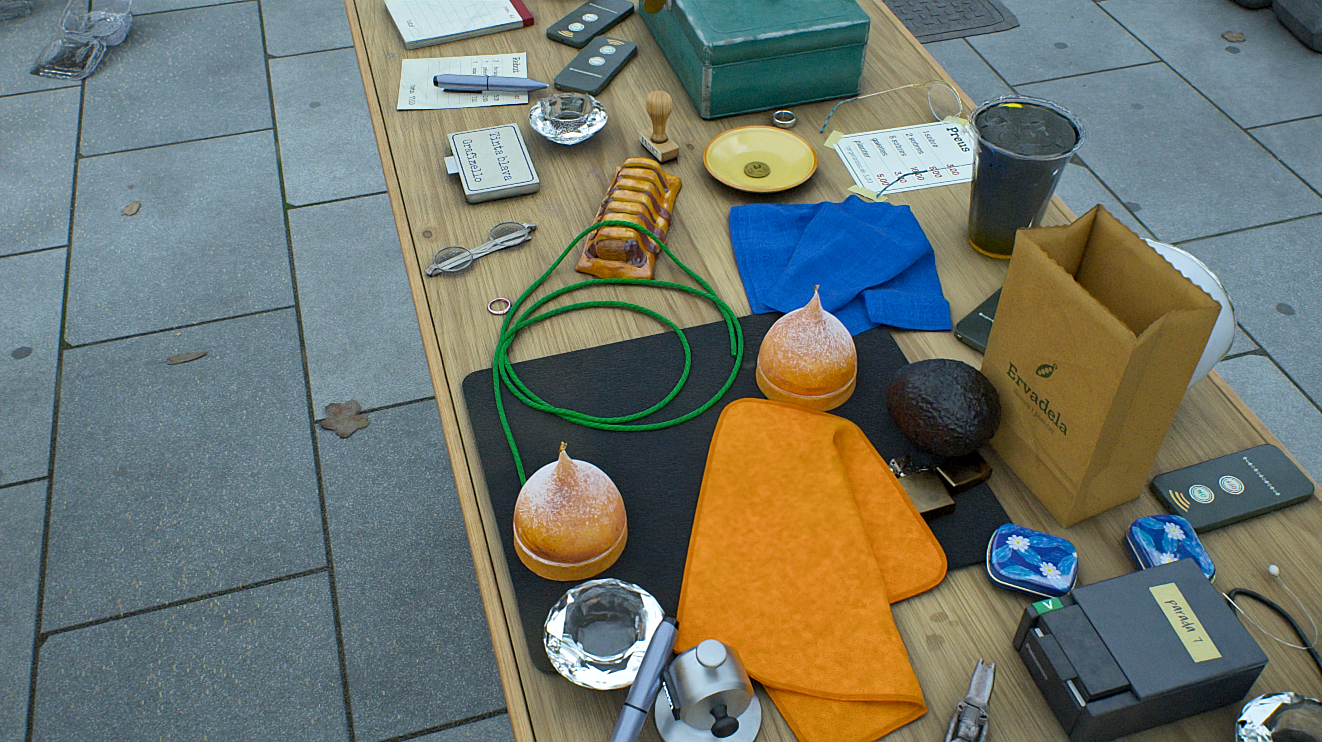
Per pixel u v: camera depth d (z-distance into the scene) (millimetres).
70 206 2349
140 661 1620
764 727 748
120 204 2356
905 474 877
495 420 929
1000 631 799
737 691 710
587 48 1330
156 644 1639
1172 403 812
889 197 1148
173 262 2228
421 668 1614
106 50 2781
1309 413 1965
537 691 765
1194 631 741
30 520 1791
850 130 1230
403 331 2096
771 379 932
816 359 911
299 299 2156
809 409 930
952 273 1066
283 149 2495
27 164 2451
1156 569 775
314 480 1850
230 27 2862
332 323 2110
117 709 1568
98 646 1636
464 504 874
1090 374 783
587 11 1391
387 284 2187
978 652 787
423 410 1959
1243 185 2423
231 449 1895
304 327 2102
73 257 2236
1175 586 765
